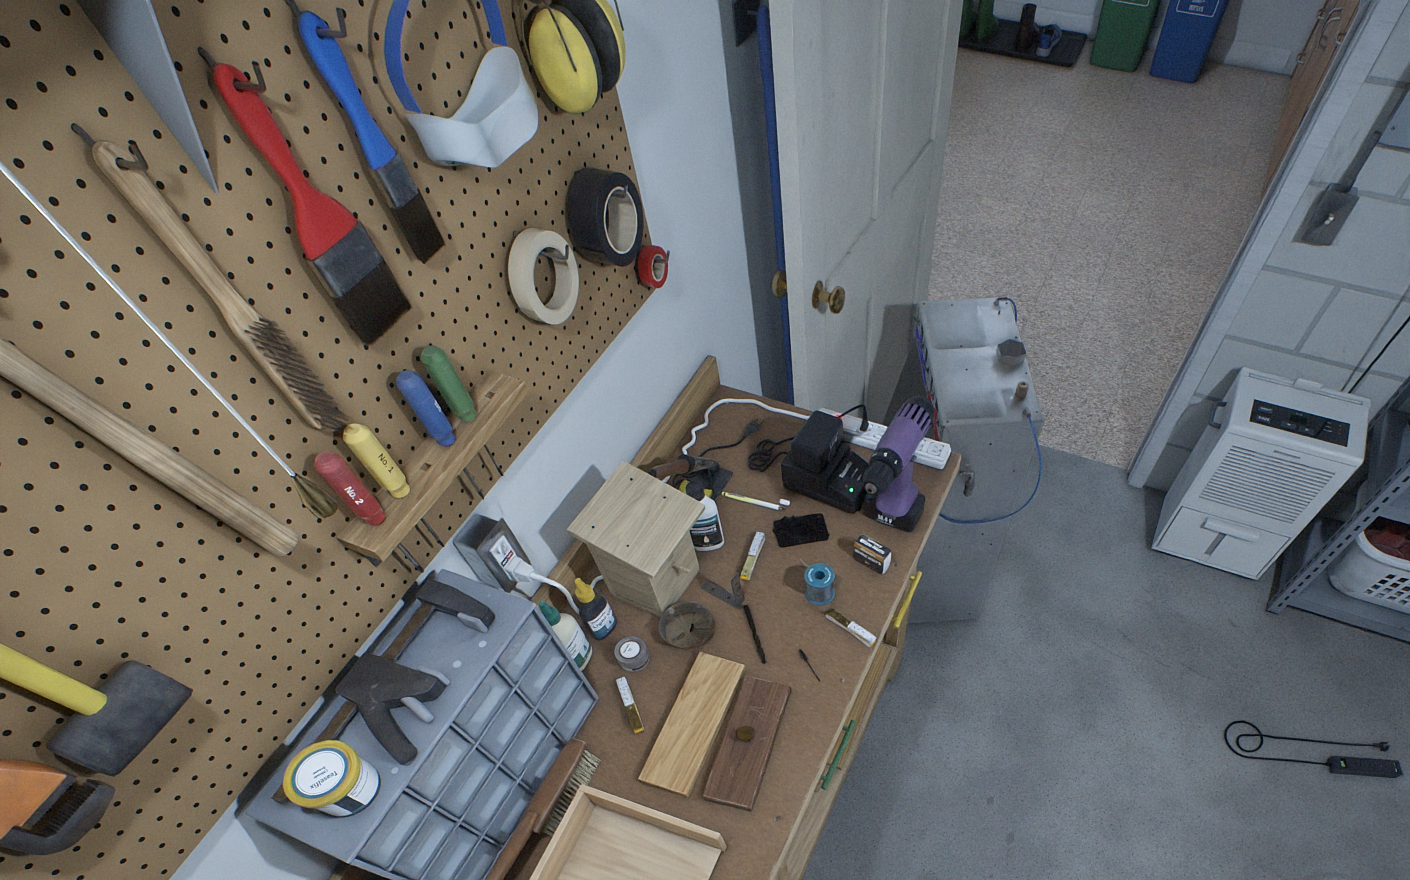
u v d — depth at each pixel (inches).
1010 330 69.16
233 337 26.46
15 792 23.66
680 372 58.11
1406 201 65.34
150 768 29.07
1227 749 84.57
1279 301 76.21
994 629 92.34
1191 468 88.49
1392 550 84.28
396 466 33.16
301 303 28.26
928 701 87.77
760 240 62.85
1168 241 128.85
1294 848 79.20
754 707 48.25
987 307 70.73
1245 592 94.56
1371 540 86.96
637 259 46.60
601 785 46.60
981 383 65.86
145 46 20.34
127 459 23.64
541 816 43.23
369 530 33.41
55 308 21.73
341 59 25.84
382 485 33.30
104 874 28.84
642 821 45.00
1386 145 62.65
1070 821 80.81
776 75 45.38
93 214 21.79
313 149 26.76
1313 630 91.83
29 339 21.44
